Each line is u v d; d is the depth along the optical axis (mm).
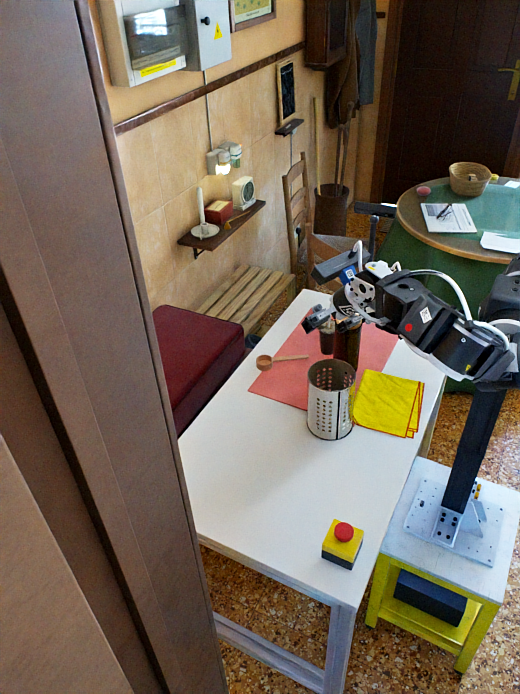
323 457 1320
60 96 287
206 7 1778
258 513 1202
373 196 4247
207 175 2266
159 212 2028
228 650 1686
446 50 3456
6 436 315
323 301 1863
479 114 3584
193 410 1789
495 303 1006
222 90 2202
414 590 1566
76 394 342
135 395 428
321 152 3417
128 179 1821
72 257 326
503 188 2579
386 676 1610
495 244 2147
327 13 2635
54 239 309
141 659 568
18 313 285
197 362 1829
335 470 1287
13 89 261
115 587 478
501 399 1144
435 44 3464
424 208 2431
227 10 1890
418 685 1588
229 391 1521
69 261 325
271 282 2578
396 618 1611
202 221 2255
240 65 2278
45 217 299
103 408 394
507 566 1376
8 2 247
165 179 2009
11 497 270
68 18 279
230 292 2523
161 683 629
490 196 2532
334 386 1393
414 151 3917
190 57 1834
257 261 2957
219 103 2207
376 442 1351
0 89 255
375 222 1595
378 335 1691
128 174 1815
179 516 562
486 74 3429
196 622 693
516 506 1514
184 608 642
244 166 2540
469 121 3637
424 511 1502
